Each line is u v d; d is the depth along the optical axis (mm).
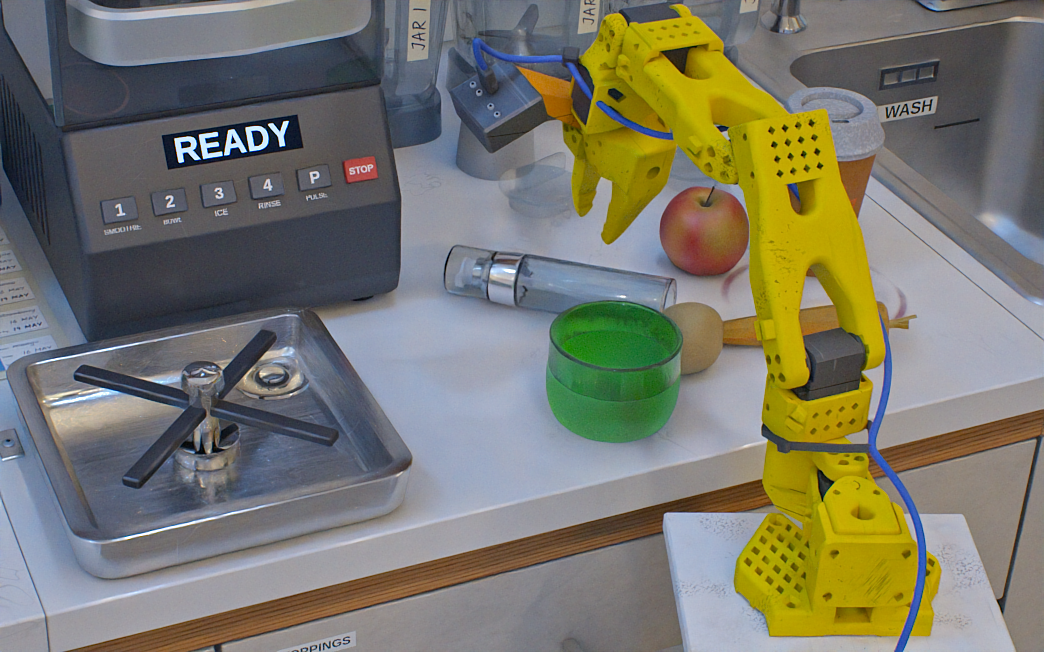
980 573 1098
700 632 1046
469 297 1373
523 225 1462
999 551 1426
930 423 1295
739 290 1395
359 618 1200
